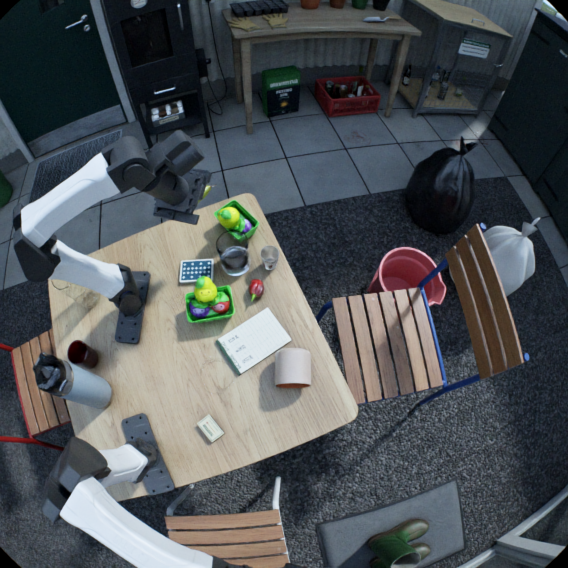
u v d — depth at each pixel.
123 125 2.270
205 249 0.940
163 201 0.652
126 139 0.486
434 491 1.270
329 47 2.151
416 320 1.160
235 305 0.873
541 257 1.820
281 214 1.893
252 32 1.439
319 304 1.673
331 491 1.300
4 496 1.127
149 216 1.889
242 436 0.737
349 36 1.619
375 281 1.620
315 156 2.090
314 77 2.393
